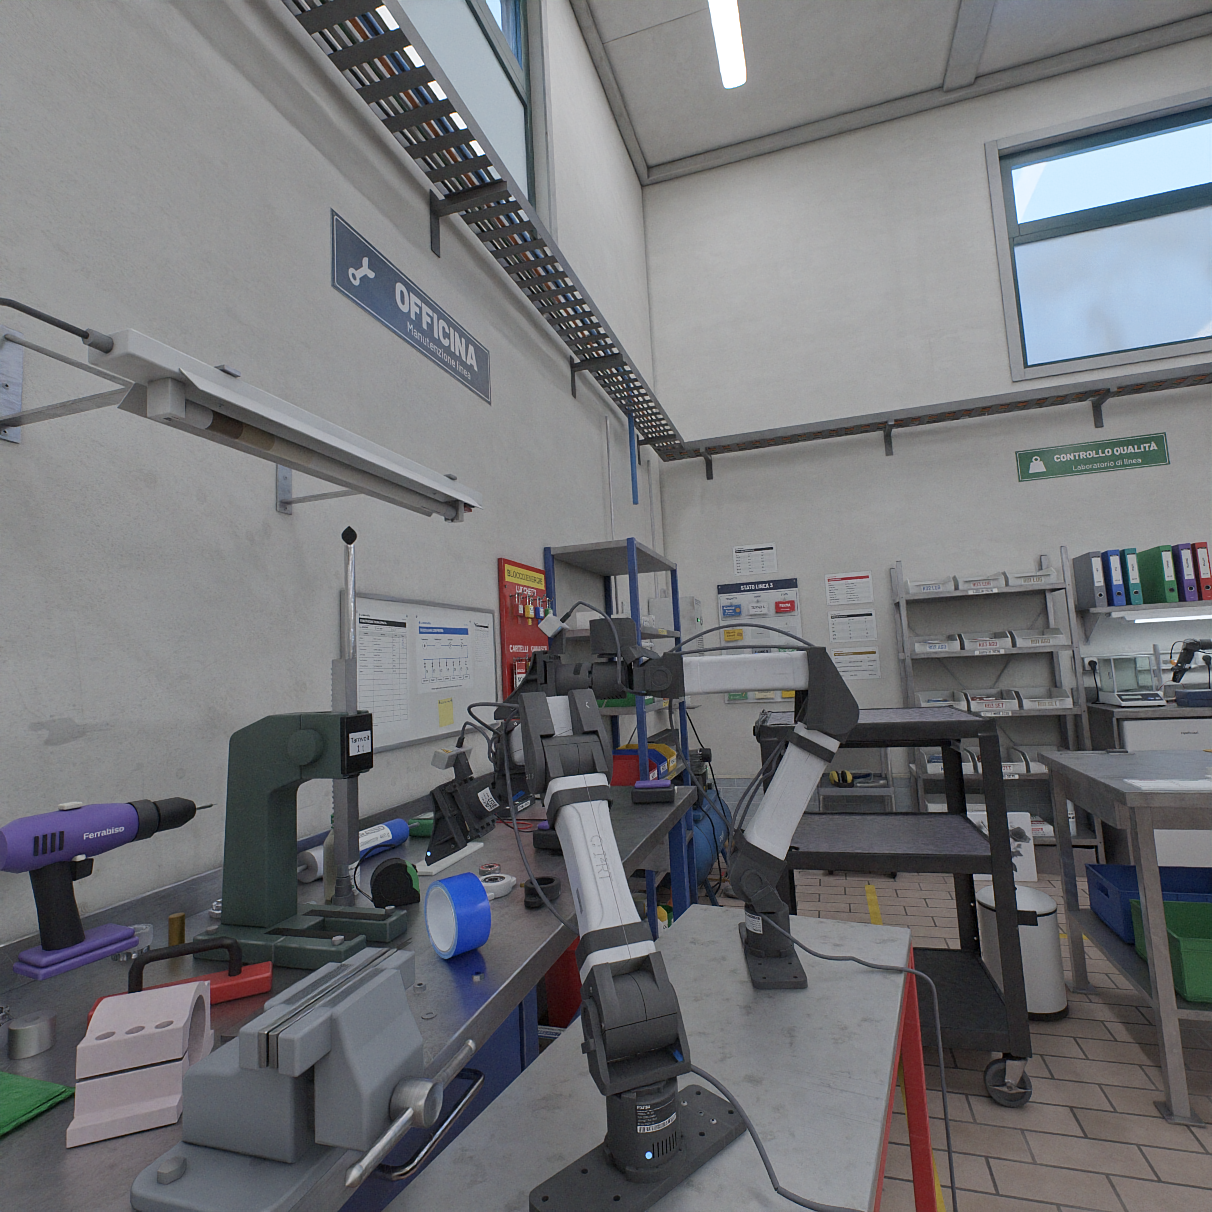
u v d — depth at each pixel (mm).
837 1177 545
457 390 2128
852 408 4545
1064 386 3954
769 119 4668
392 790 1653
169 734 1107
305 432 869
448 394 2072
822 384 4617
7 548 906
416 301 1935
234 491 1272
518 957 867
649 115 4578
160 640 1105
